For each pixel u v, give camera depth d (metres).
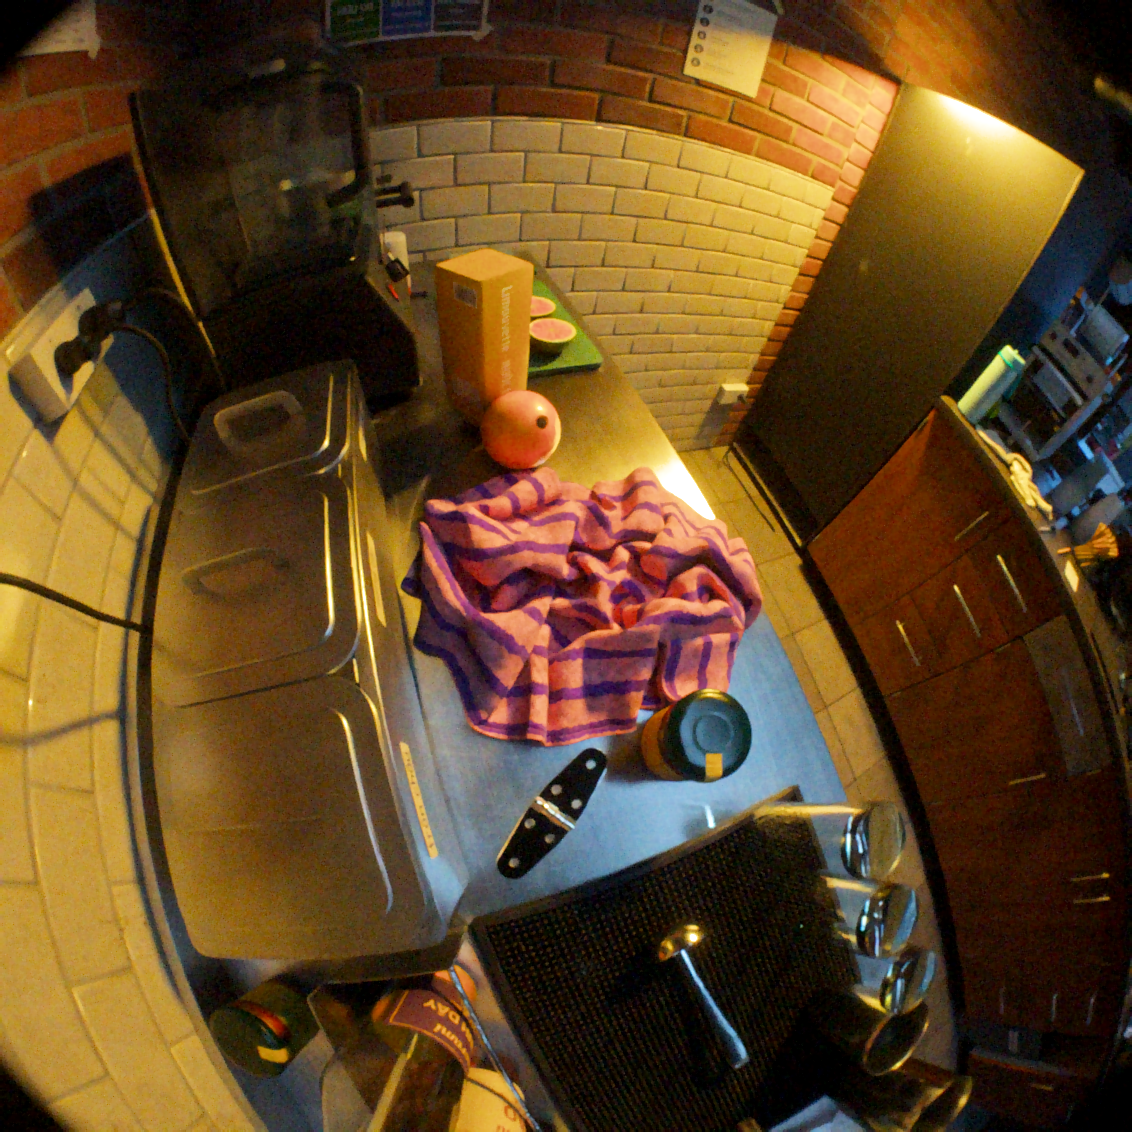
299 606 0.236
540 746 0.348
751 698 0.387
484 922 0.259
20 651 0.129
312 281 0.343
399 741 0.233
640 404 0.575
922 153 0.492
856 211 0.803
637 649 0.353
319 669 0.222
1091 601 0.540
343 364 0.357
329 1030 0.123
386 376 0.489
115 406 0.272
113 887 0.137
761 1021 0.216
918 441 0.925
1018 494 0.655
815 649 1.416
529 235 0.806
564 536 0.374
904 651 1.121
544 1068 0.189
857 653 1.410
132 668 0.260
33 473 0.155
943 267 0.648
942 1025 0.577
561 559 0.366
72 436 0.205
